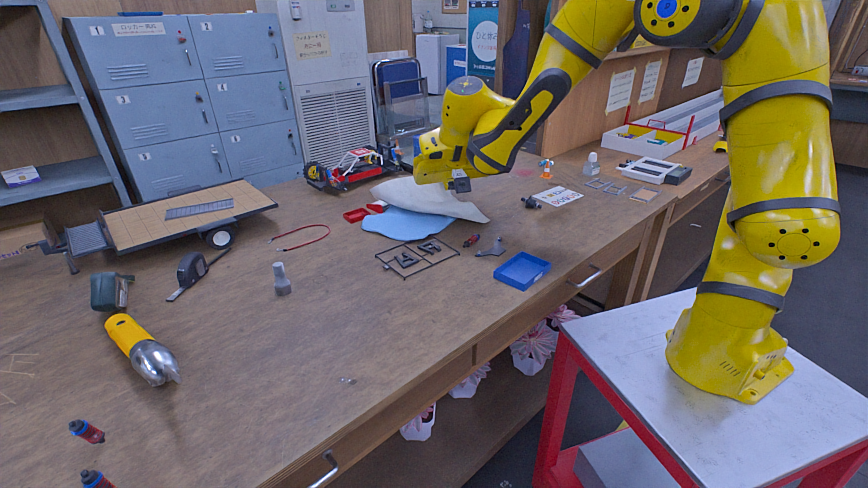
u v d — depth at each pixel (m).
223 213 0.990
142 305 0.779
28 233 1.923
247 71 2.243
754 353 0.678
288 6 2.367
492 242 0.967
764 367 0.725
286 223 1.066
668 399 0.711
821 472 0.762
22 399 0.594
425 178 1.012
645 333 0.852
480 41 4.963
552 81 0.677
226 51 2.142
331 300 0.785
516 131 0.752
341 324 0.725
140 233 0.907
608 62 1.599
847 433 0.651
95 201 2.364
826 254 0.514
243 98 2.279
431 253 0.919
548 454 1.057
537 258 0.874
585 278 1.032
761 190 0.543
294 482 0.575
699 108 2.210
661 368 0.771
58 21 2.008
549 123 1.479
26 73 1.999
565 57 0.665
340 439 0.555
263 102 2.357
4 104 1.686
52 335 0.711
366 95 2.916
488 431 1.079
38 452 0.523
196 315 0.752
